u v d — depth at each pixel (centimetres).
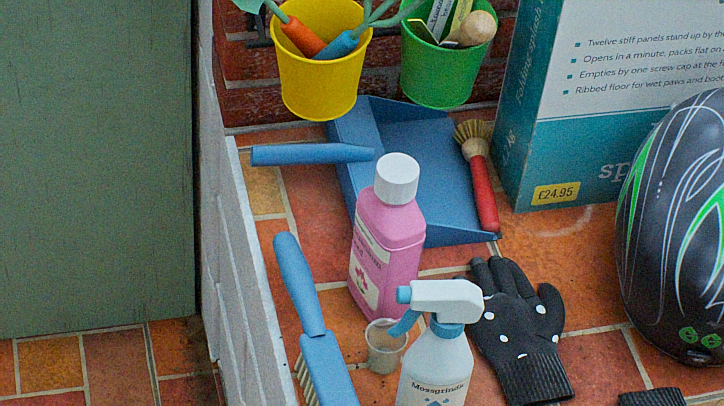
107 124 179.3
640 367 137.6
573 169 148.1
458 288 115.1
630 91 140.5
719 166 124.2
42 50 166.7
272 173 152.9
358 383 133.2
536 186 148.8
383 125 159.7
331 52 134.2
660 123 133.9
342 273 143.2
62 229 192.6
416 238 129.0
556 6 130.5
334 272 143.2
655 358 138.4
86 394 202.9
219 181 178.7
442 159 156.4
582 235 150.1
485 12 129.1
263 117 156.6
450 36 135.4
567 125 142.2
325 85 134.6
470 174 155.2
